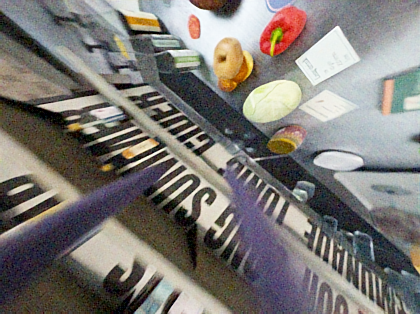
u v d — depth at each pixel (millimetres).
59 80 468
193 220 492
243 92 408
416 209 341
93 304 304
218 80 396
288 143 323
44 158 258
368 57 202
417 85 177
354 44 200
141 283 367
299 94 252
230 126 607
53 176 236
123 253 379
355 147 320
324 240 709
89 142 468
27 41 538
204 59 405
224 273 393
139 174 103
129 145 519
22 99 445
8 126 264
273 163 618
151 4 374
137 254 235
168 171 535
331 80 251
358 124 279
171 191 506
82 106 513
